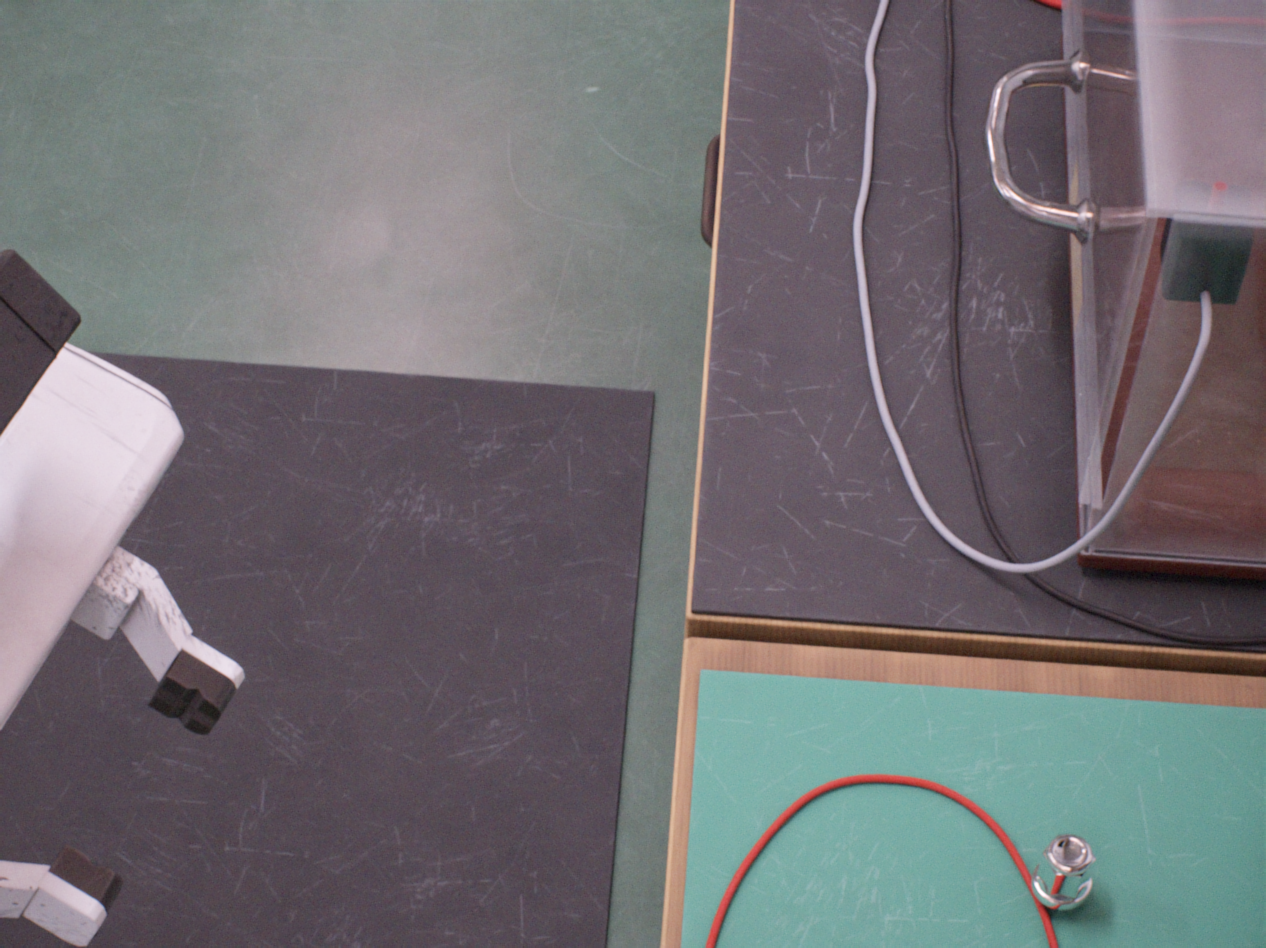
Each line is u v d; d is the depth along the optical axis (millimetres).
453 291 2436
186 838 2101
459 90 2583
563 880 2086
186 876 2081
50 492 754
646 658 2211
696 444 2340
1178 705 1253
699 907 1188
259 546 2264
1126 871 1201
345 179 2514
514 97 2579
